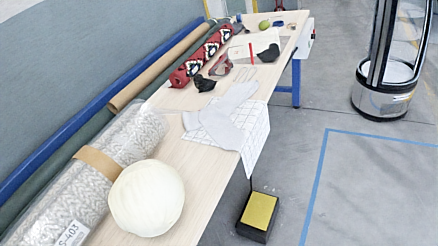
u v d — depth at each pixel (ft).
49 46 3.242
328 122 5.720
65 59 3.502
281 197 4.554
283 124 6.078
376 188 4.124
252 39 4.243
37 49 3.096
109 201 1.565
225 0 11.223
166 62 4.331
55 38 3.297
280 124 6.106
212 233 4.357
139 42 4.788
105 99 3.979
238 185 5.021
